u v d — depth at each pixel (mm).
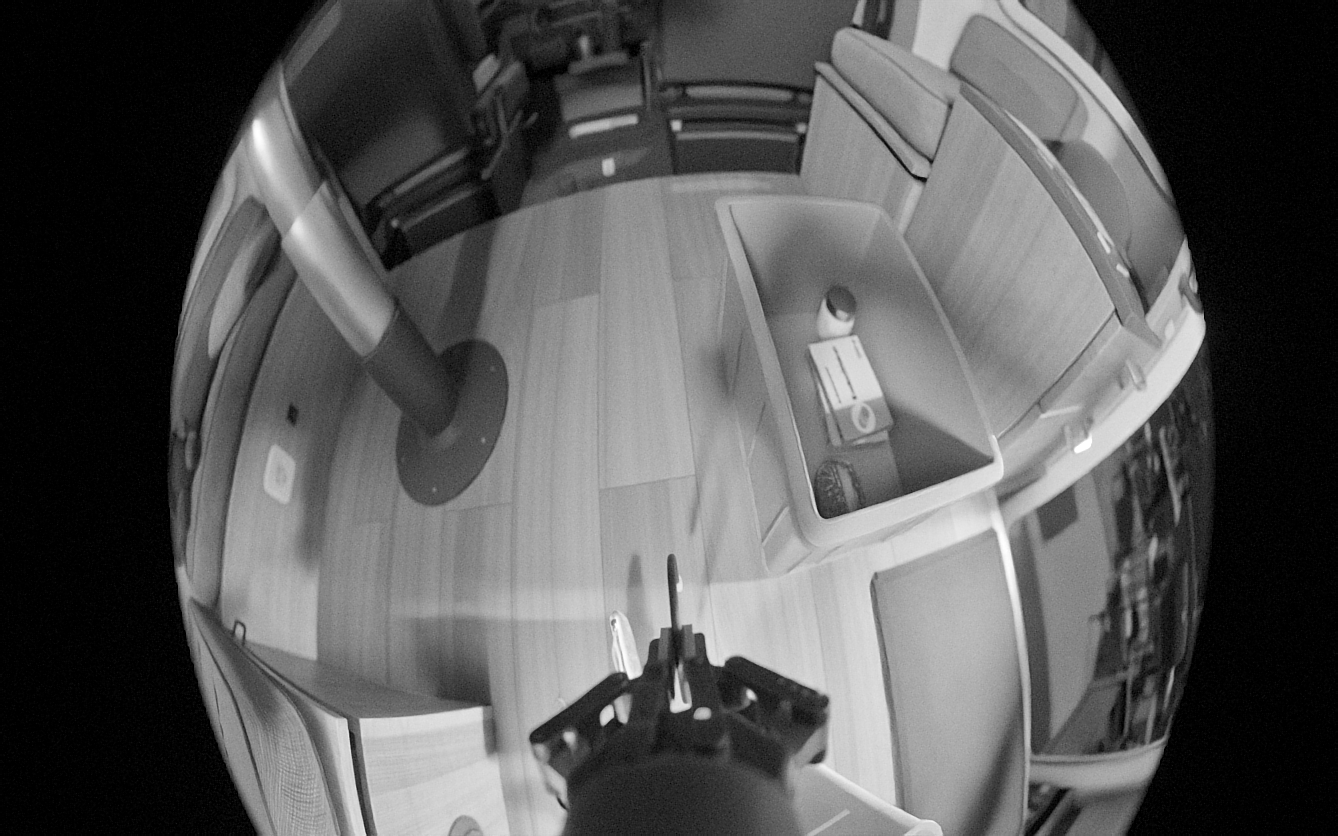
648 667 161
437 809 229
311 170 148
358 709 195
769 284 568
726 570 492
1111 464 1471
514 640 451
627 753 98
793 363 602
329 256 221
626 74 1128
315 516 466
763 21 491
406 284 728
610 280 678
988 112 227
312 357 460
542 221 765
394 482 530
